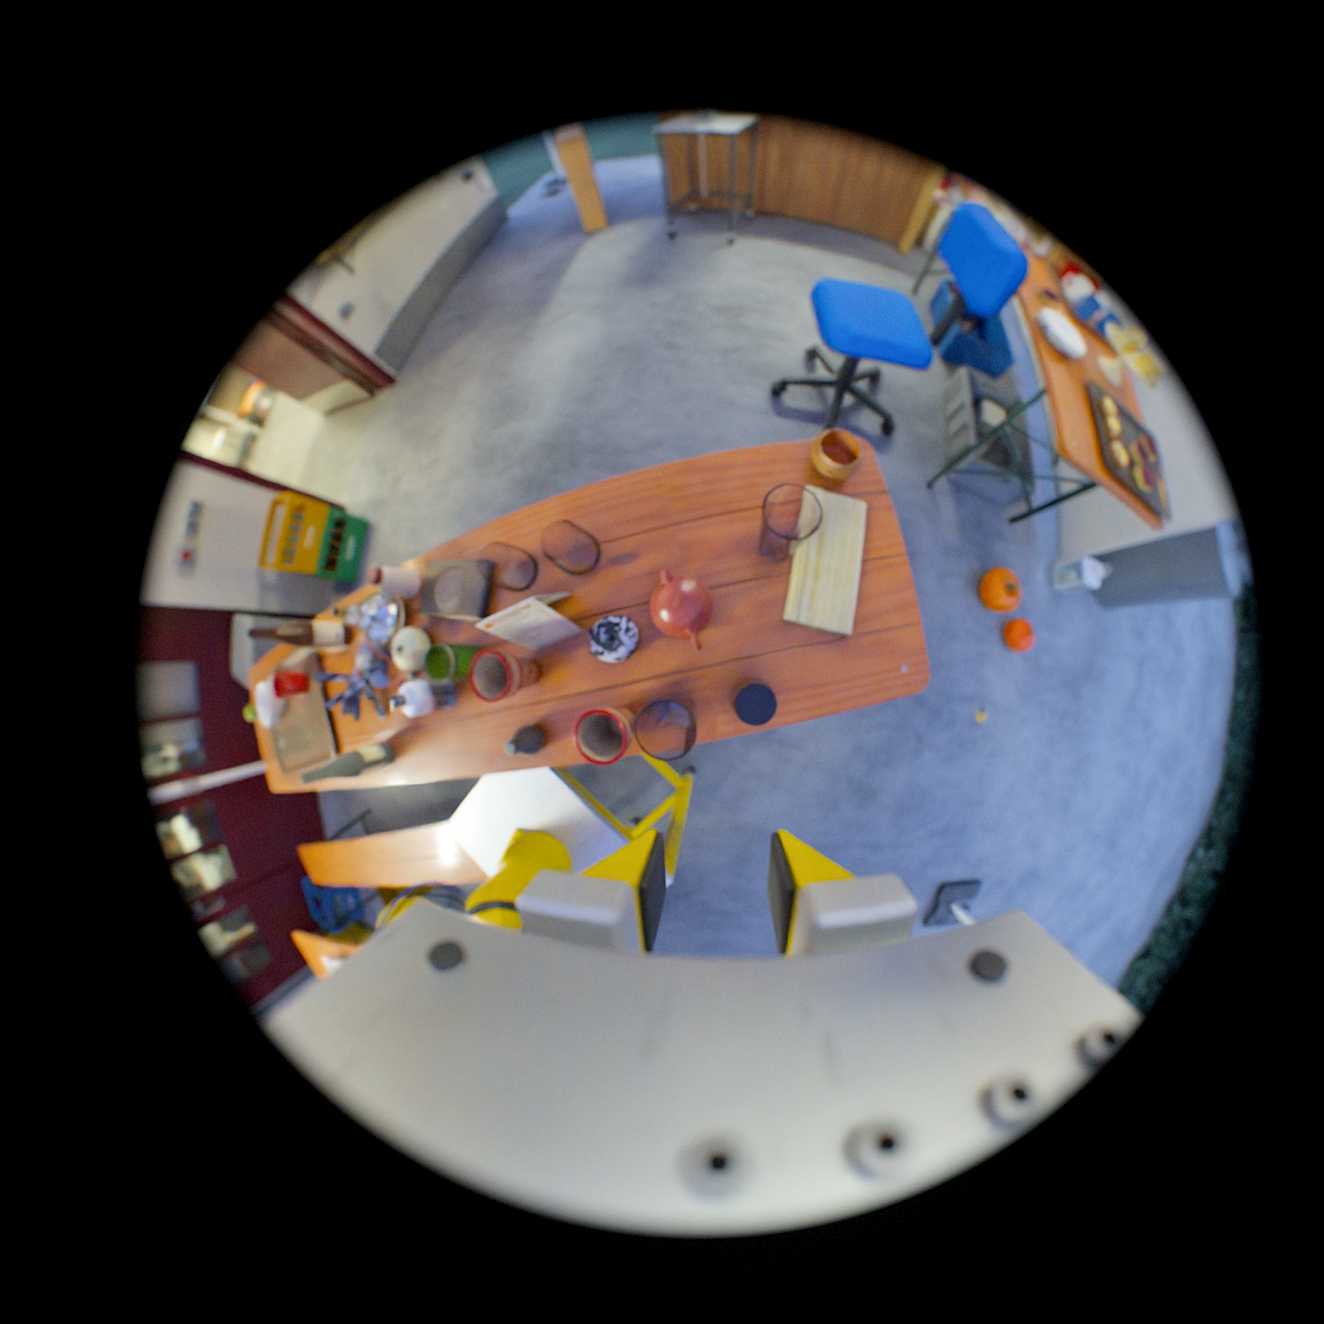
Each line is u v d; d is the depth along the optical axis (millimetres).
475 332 1264
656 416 1254
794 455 506
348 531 1245
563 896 50
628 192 1112
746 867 1347
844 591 508
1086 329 385
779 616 525
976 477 1082
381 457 1344
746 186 879
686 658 537
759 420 1231
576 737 436
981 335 1074
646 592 534
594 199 918
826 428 1144
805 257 1123
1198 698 1079
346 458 1362
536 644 528
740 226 1119
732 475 515
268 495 835
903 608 511
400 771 589
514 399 1281
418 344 1286
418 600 561
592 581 538
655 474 522
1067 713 1209
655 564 531
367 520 1351
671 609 462
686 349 1221
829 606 511
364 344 953
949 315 603
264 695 580
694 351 1220
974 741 1256
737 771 1324
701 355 1220
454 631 559
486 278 1229
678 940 1393
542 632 494
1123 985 1198
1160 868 1173
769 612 525
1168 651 1108
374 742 591
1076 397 430
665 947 1400
